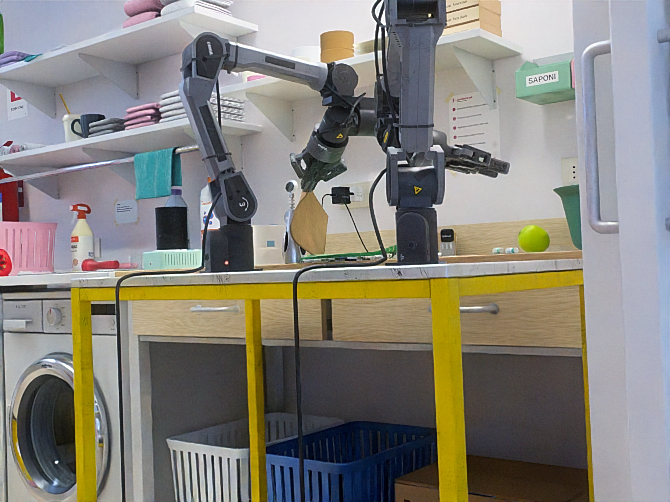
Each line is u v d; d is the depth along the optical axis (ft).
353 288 3.501
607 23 3.118
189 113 4.926
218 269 4.905
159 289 4.343
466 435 7.364
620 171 2.857
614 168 3.106
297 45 8.521
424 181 4.090
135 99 10.041
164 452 7.531
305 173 5.721
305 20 8.452
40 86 10.944
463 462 3.225
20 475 8.067
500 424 7.161
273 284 3.805
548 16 6.864
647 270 2.805
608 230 2.982
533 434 6.977
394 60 4.409
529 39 6.968
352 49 7.515
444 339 3.207
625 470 3.093
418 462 6.806
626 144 2.844
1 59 10.251
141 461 7.090
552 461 6.877
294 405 8.590
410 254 4.001
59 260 11.088
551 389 6.876
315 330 5.832
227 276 3.999
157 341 6.980
